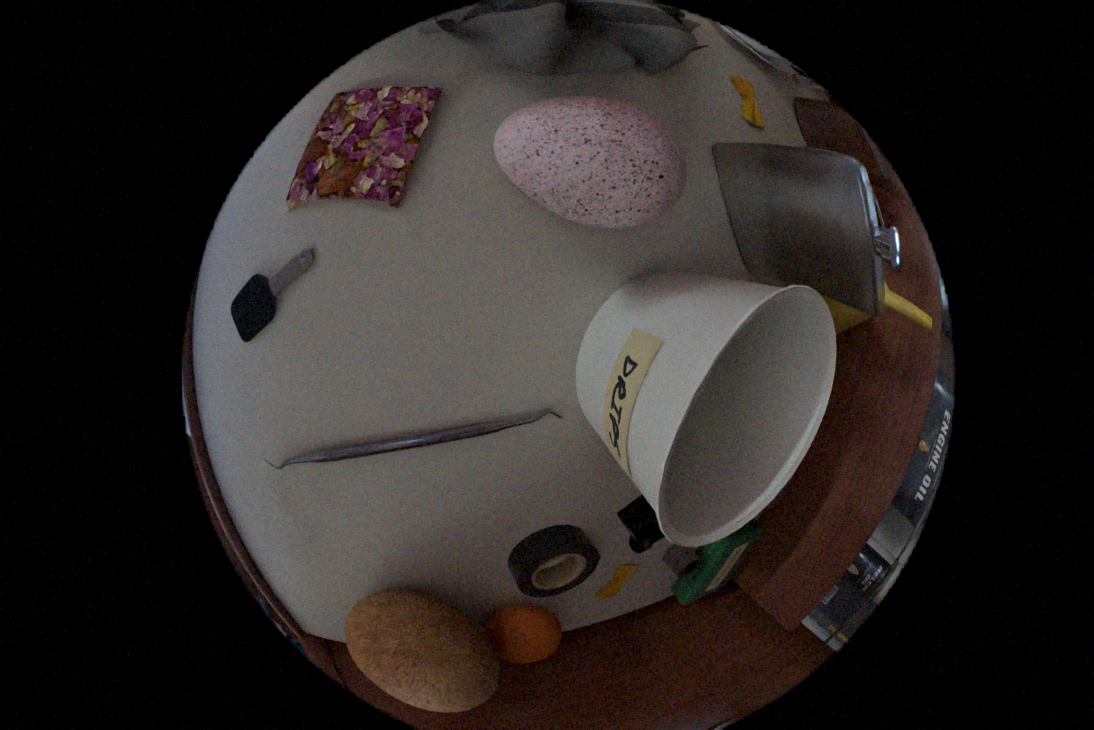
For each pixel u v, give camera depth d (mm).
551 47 99
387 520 184
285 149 87
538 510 229
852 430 299
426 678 126
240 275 102
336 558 177
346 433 157
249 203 88
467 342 170
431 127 122
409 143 116
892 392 251
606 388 164
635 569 303
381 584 199
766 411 207
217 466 116
